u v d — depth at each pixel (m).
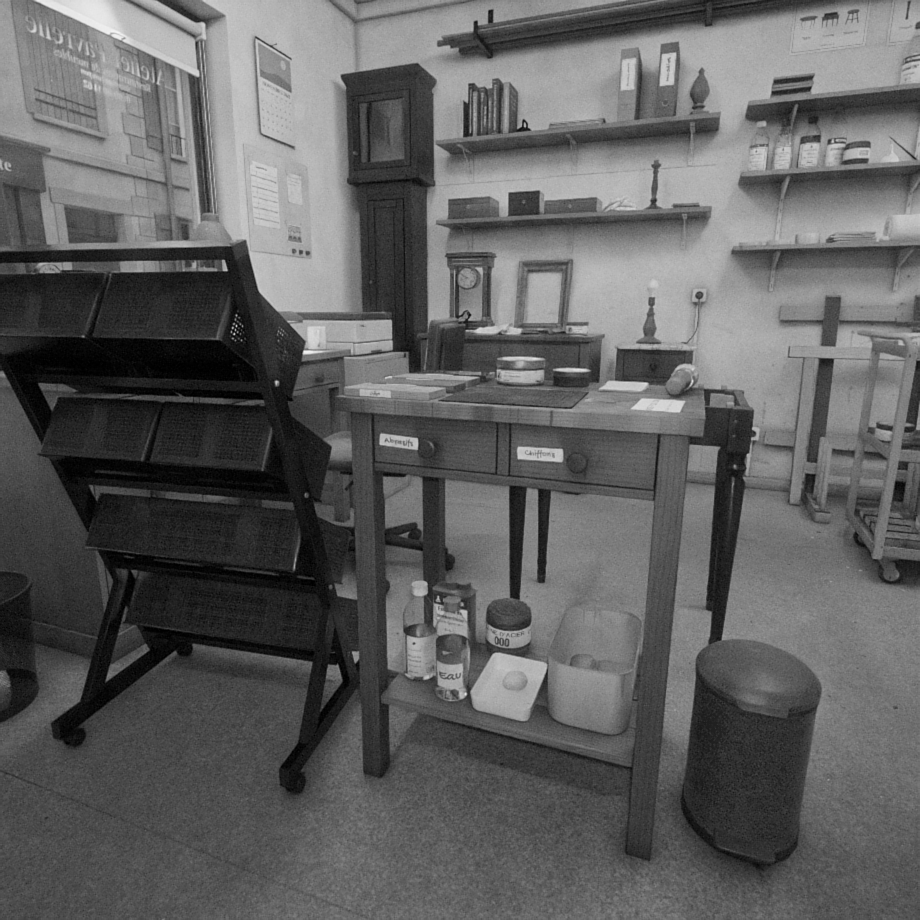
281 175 3.016
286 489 1.145
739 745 1.020
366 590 1.149
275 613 1.351
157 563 1.379
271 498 1.163
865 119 2.764
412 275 3.444
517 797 1.193
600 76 3.113
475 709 1.157
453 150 3.368
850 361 2.984
